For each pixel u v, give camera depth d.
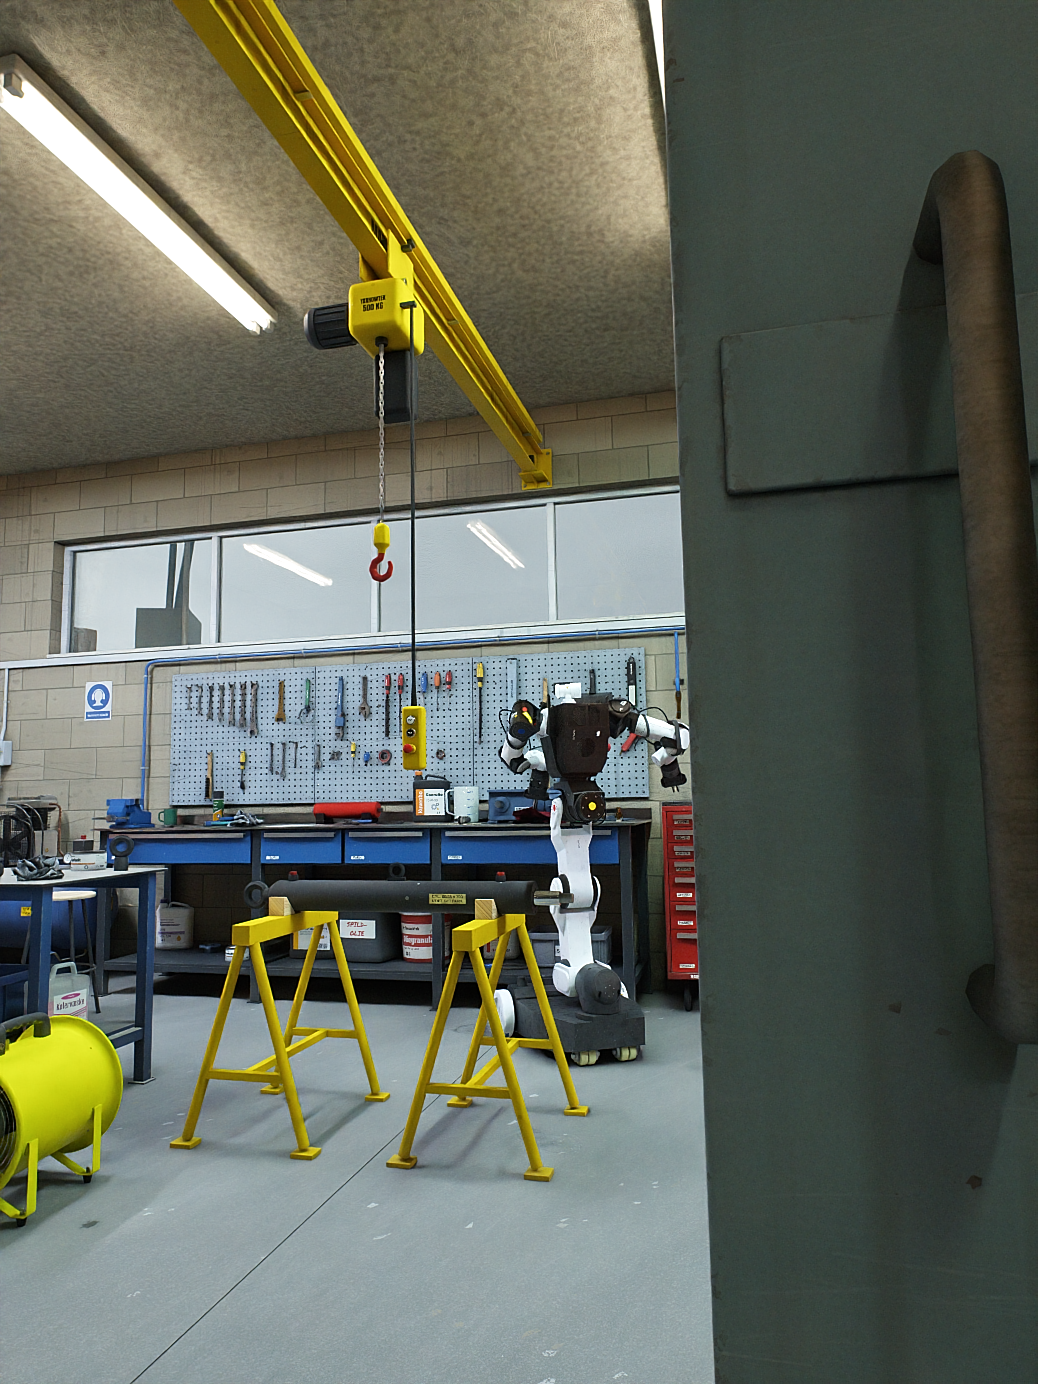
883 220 0.385
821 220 0.391
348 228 2.970
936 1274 0.339
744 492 0.384
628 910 4.315
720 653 0.383
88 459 6.088
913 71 0.388
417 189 3.454
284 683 5.617
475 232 3.723
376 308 3.081
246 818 4.927
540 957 4.585
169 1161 2.661
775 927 0.366
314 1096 3.225
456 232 3.720
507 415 4.750
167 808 5.757
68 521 6.183
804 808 0.368
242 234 3.708
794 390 0.382
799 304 0.390
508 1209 2.311
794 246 0.393
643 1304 1.869
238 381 5.000
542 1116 2.981
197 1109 2.778
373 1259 2.071
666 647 5.066
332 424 5.593
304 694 5.574
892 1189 0.346
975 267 0.312
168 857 4.956
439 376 4.984
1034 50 0.376
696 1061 3.565
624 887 4.331
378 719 5.434
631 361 4.851
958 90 0.382
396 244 3.168
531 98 3.015
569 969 3.720
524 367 4.897
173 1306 1.892
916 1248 0.342
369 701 5.460
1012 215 0.372
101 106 3.016
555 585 5.385
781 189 0.397
